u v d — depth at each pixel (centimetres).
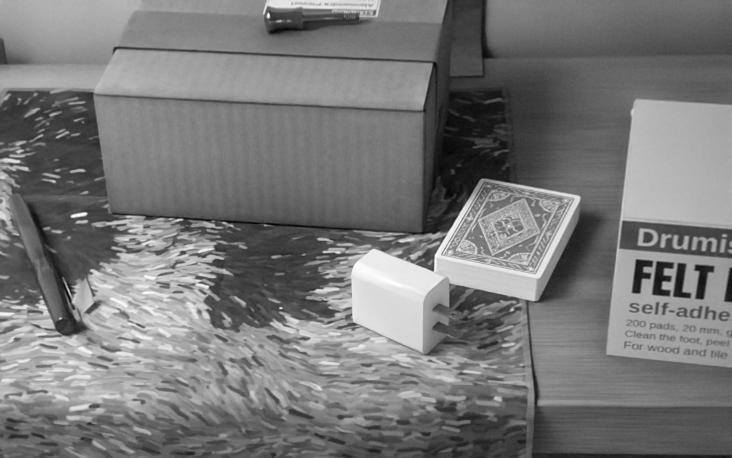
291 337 88.0
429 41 94.7
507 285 89.4
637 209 80.2
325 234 95.5
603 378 84.1
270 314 89.7
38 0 113.4
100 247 95.8
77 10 113.7
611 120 104.0
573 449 84.6
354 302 87.1
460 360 85.6
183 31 97.4
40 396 85.1
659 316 83.1
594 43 112.5
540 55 113.4
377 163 92.1
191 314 90.1
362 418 83.6
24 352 88.2
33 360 87.5
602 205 96.5
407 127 90.1
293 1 99.7
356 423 83.8
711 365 84.4
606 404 82.5
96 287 92.6
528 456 84.3
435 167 97.8
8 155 104.5
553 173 99.5
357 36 95.6
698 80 107.3
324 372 85.3
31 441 86.5
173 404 84.4
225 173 94.6
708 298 81.6
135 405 84.6
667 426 83.1
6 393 85.4
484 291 90.3
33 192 100.9
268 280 92.2
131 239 96.2
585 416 83.0
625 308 83.2
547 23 111.7
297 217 95.7
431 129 93.3
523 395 82.9
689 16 110.6
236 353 87.1
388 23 96.7
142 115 93.0
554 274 91.4
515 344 86.4
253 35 96.5
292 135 91.9
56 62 116.6
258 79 92.5
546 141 102.5
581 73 108.9
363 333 87.9
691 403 82.2
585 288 90.2
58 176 102.2
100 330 89.4
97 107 93.3
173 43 96.2
